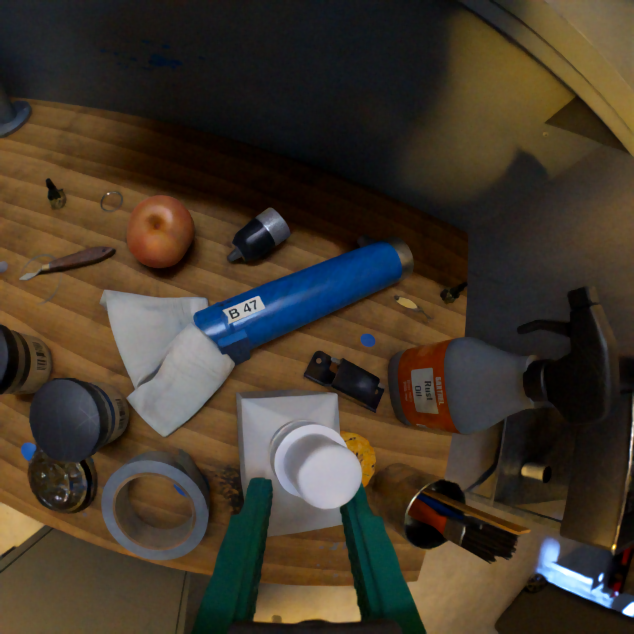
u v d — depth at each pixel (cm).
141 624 23.2
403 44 23.3
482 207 42.8
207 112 36.7
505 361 22.7
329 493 11.8
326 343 37.7
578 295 16.3
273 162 42.1
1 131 29.9
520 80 22.5
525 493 119.4
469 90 25.9
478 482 136.9
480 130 30.3
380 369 38.9
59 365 28.1
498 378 22.8
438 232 47.6
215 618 5.7
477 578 122.7
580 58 10.0
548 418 134.1
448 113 29.6
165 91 33.4
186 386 27.7
